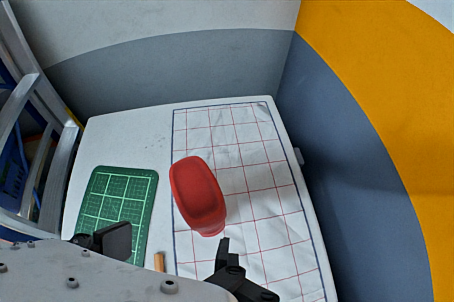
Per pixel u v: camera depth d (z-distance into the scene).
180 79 0.555
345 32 0.275
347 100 0.318
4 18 0.138
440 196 0.141
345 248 0.349
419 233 0.169
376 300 0.226
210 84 0.596
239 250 0.296
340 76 0.323
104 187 0.338
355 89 0.290
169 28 0.406
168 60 0.488
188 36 0.438
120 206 0.321
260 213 0.333
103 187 0.338
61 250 0.050
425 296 0.124
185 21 0.400
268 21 0.432
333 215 0.400
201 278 0.267
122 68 0.470
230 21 0.421
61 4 0.242
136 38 0.405
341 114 0.343
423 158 0.171
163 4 0.348
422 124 0.168
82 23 0.314
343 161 0.354
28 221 0.290
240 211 0.334
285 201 0.348
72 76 0.431
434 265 0.128
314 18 0.354
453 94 0.111
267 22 0.434
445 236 0.123
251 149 0.408
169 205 0.333
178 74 0.538
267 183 0.367
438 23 0.098
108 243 0.097
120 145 0.399
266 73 0.591
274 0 0.380
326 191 0.427
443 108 0.130
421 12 0.115
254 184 0.365
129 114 0.453
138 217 0.313
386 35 0.190
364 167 0.293
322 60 0.370
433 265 0.130
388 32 0.184
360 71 0.267
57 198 0.388
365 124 0.280
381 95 0.233
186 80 0.563
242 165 0.386
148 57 0.464
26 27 0.229
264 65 0.561
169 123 0.440
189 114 0.457
